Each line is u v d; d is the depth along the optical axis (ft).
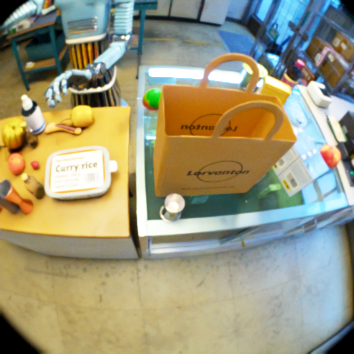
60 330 2.938
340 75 3.330
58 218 1.501
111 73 3.561
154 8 4.373
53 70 6.341
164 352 3.193
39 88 5.836
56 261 3.726
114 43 2.728
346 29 3.831
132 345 3.168
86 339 3.003
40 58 5.150
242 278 4.265
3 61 6.479
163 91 1.248
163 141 1.095
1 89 5.612
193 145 1.124
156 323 3.532
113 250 2.663
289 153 1.798
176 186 1.589
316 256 4.727
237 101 1.382
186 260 4.302
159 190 1.616
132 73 6.671
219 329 3.620
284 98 2.057
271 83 1.980
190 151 1.174
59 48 5.322
